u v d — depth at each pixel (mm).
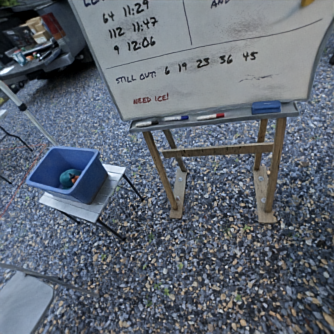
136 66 883
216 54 784
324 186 1467
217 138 2087
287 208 1448
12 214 2240
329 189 1436
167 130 1392
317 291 1112
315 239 1265
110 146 2513
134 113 1060
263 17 660
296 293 1123
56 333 1350
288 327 1062
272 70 778
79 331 1312
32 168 2697
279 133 989
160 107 1002
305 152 1691
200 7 678
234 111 919
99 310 1356
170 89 926
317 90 2123
